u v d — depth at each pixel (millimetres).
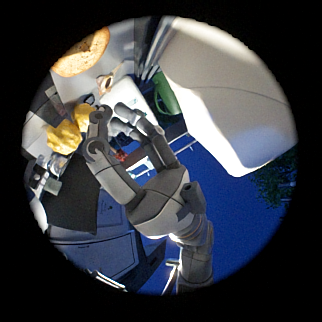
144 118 70
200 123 117
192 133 186
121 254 561
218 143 97
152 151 92
